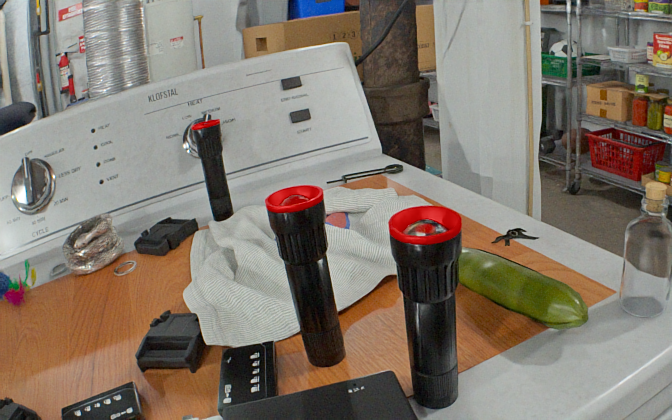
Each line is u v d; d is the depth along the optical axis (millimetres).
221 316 389
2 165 486
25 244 502
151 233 538
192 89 660
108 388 320
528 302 373
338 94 780
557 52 3065
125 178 597
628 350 367
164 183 627
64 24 2598
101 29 600
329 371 354
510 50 906
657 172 2765
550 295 364
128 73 660
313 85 760
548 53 3247
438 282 275
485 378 348
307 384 341
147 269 494
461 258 436
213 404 317
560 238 531
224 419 278
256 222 547
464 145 995
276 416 283
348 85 791
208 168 572
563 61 3069
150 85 628
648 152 2787
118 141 594
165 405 311
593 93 2844
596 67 3174
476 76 903
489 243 523
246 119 700
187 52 3211
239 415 281
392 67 1009
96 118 577
